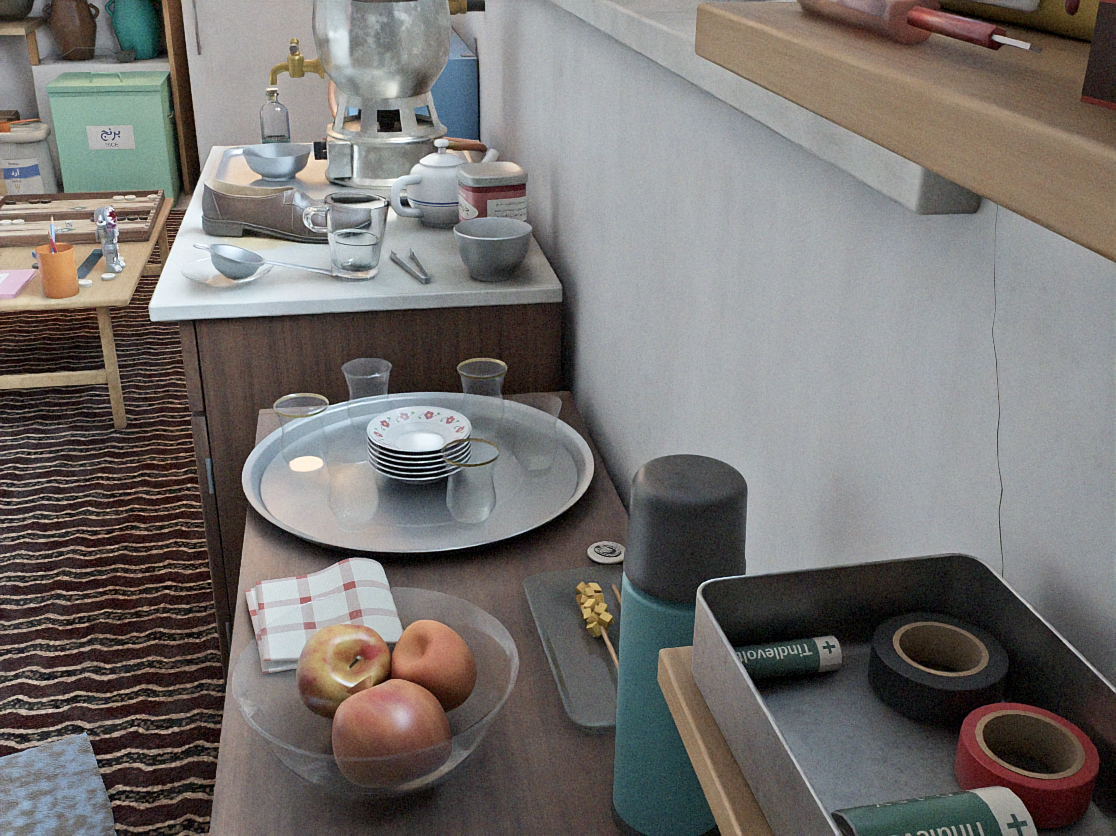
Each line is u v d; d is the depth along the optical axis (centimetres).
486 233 154.1
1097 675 43.5
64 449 243.3
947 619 50.5
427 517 118.0
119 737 163.0
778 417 81.1
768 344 82.2
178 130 423.1
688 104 97.4
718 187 91.0
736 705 44.2
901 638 49.6
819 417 73.9
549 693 93.6
